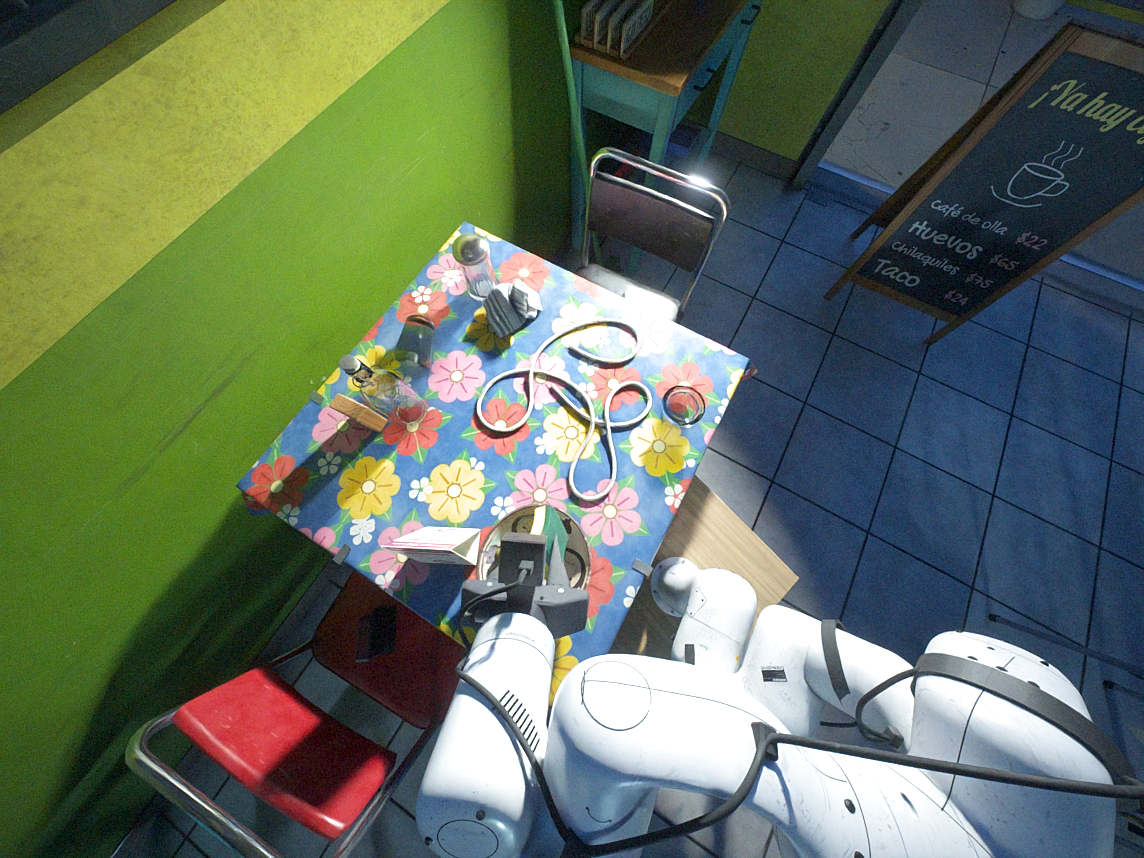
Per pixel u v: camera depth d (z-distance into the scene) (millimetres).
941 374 1630
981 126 1138
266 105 561
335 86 628
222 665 1090
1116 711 1244
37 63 413
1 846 764
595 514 714
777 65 1642
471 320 848
